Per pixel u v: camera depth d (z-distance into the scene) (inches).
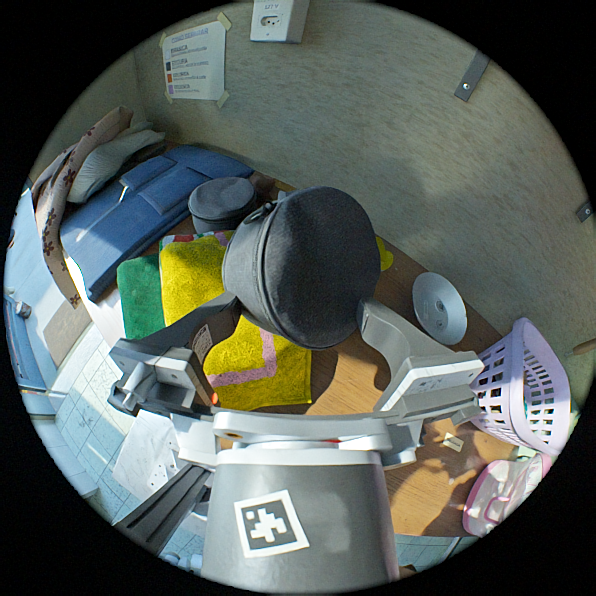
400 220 13.01
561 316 7.63
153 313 7.67
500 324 12.79
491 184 7.22
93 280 7.79
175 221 11.35
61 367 23.96
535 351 8.04
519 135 4.25
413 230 12.95
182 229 11.60
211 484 11.17
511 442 7.15
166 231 11.15
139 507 4.59
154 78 10.47
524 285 9.26
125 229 9.52
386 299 11.90
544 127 2.89
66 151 7.68
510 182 6.31
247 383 7.02
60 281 9.98
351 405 8.76
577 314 6.28
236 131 13.78
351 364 9.72
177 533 16.14
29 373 16.21
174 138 17.76
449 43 2.91
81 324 29.92
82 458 16.88
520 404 4.93
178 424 2.22
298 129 11.44
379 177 11.46
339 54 6.00
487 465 7.38
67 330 27.97
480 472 7.15
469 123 5.70
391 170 10.61
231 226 10.65
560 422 5.26
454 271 13.01
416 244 13.63
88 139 7.24
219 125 13.88
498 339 12.47
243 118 12.40
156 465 11.91
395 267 13.28
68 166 6.81
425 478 7.12
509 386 6.22
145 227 9.94
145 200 10.76
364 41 4.82
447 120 6.33
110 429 23.02
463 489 6.61
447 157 7.90
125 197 10.64
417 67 4.88
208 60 8.12
